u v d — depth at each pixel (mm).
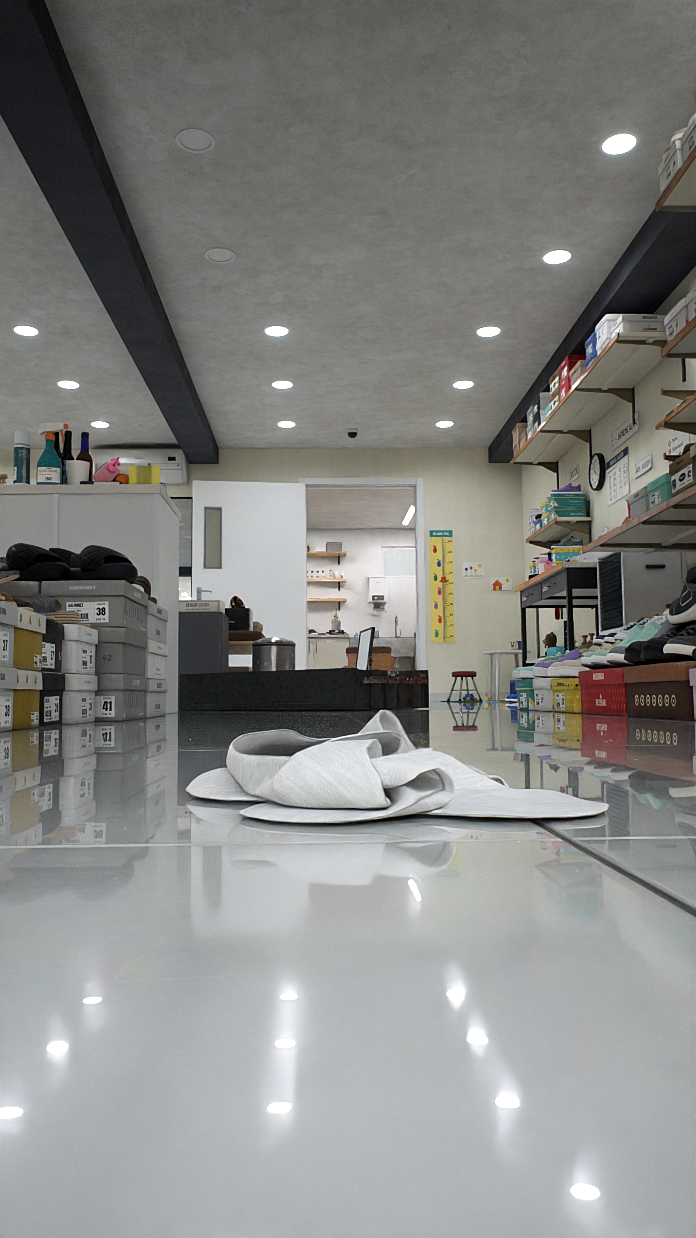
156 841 340
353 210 4394
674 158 3322
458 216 4458
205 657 4874
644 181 4168
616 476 5916
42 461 2999
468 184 4179
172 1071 130
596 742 1008
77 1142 110
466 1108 118
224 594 8265
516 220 4500
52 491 2964
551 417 6136
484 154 3949
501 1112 117
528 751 856
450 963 182
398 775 398
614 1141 109
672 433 4988
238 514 8348
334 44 3274
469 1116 116
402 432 8104
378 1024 148
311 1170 103
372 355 6266
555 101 3600
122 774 641
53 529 2954
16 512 2961
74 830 370
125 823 389
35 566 2148
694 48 3311
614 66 3402
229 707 3733
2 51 3085
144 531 2968
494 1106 118
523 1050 137
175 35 3222
